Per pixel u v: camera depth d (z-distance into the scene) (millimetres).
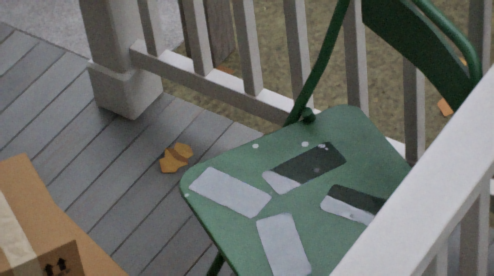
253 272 2298
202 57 2988
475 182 1794
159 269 2918
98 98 3261
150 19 3009
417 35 2312
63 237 2442
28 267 2422
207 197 2427
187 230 2987
